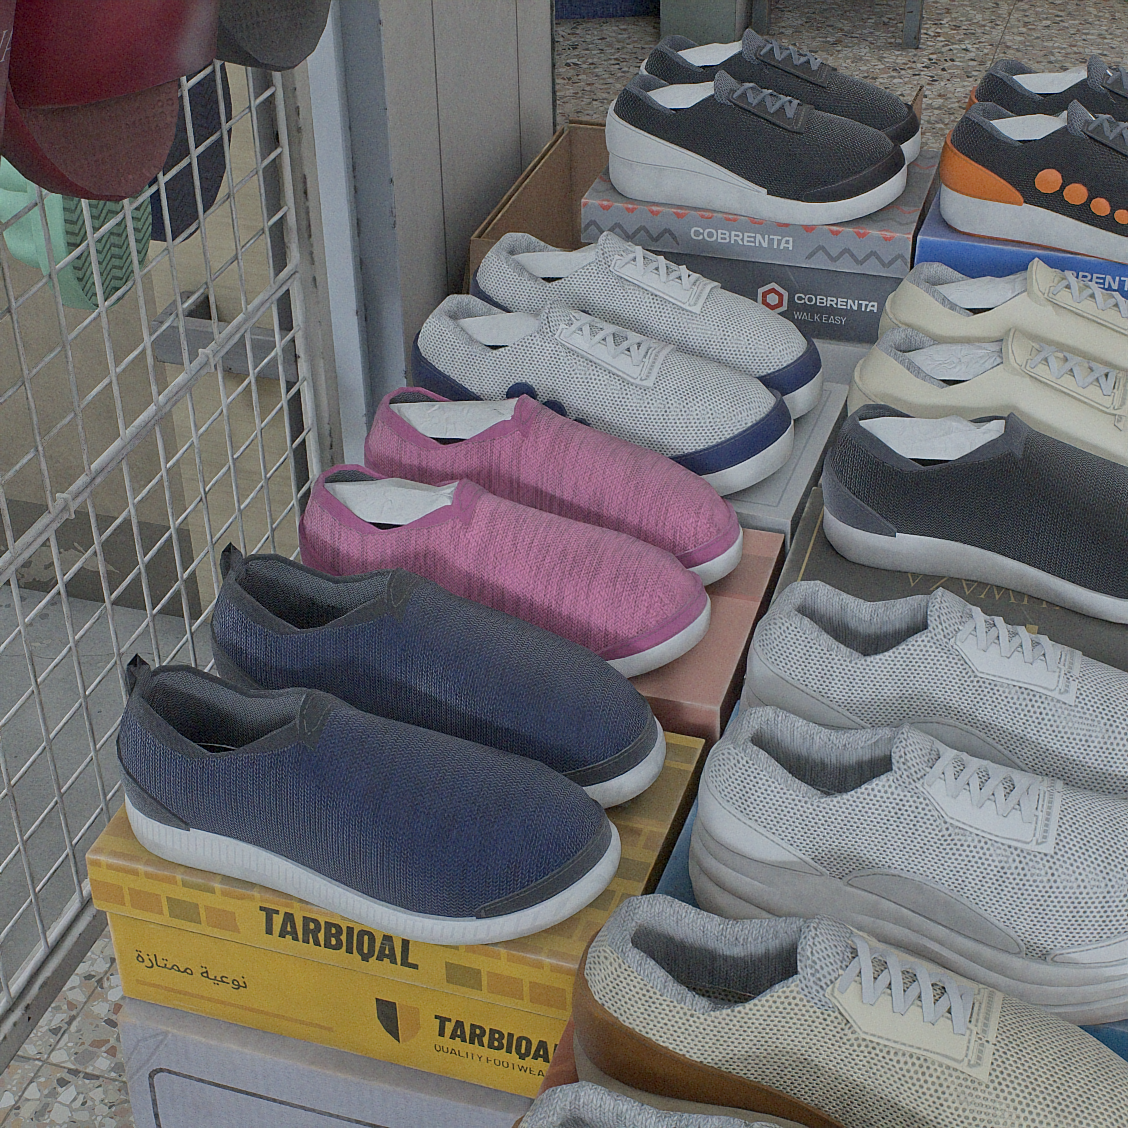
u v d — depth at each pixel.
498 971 0.982
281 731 0.969
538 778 0.979
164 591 1.952
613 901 1.000
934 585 1.210
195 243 1.710
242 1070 1.077
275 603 1.137
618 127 1.684
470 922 0.964
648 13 3.415
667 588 1.138
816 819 0.921
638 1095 0.841
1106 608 1.170
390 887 0.968
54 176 0.777
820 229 1.665
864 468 1.196
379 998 1.029
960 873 0.907
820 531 1.262
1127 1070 0.804
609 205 1.711
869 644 1.071
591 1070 0.853
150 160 0.831
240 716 1.047
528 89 2.285
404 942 0.993
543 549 1.136
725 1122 0.751
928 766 0.913
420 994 1.017
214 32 0.799
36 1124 1.442
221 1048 1.072
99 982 1.558
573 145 2.329
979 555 1.199
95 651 1.920
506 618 1.076
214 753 0.982
